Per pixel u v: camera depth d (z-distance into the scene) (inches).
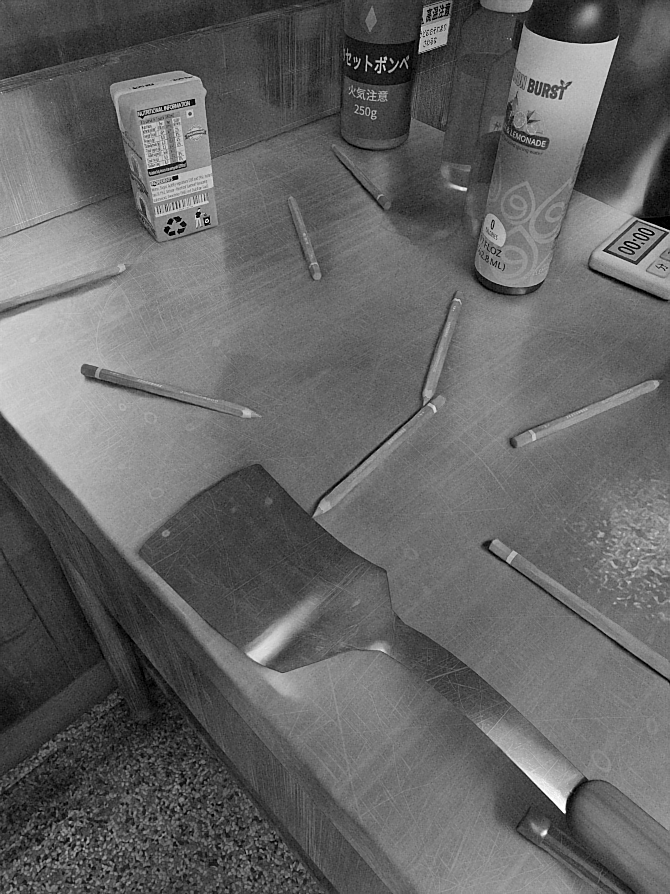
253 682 11.98
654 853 9.23
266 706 11.71
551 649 12.56
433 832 10.51
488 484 15.10
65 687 39.80
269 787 15.32
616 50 25.68
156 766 40.82
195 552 13.33
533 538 14.18
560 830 10.07
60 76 19.49
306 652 11.77
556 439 16.06
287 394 16.79
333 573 13.32
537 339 18.50
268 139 25.92
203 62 22.29
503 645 12.59
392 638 11.12
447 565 13.69
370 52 23.02
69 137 20.61
